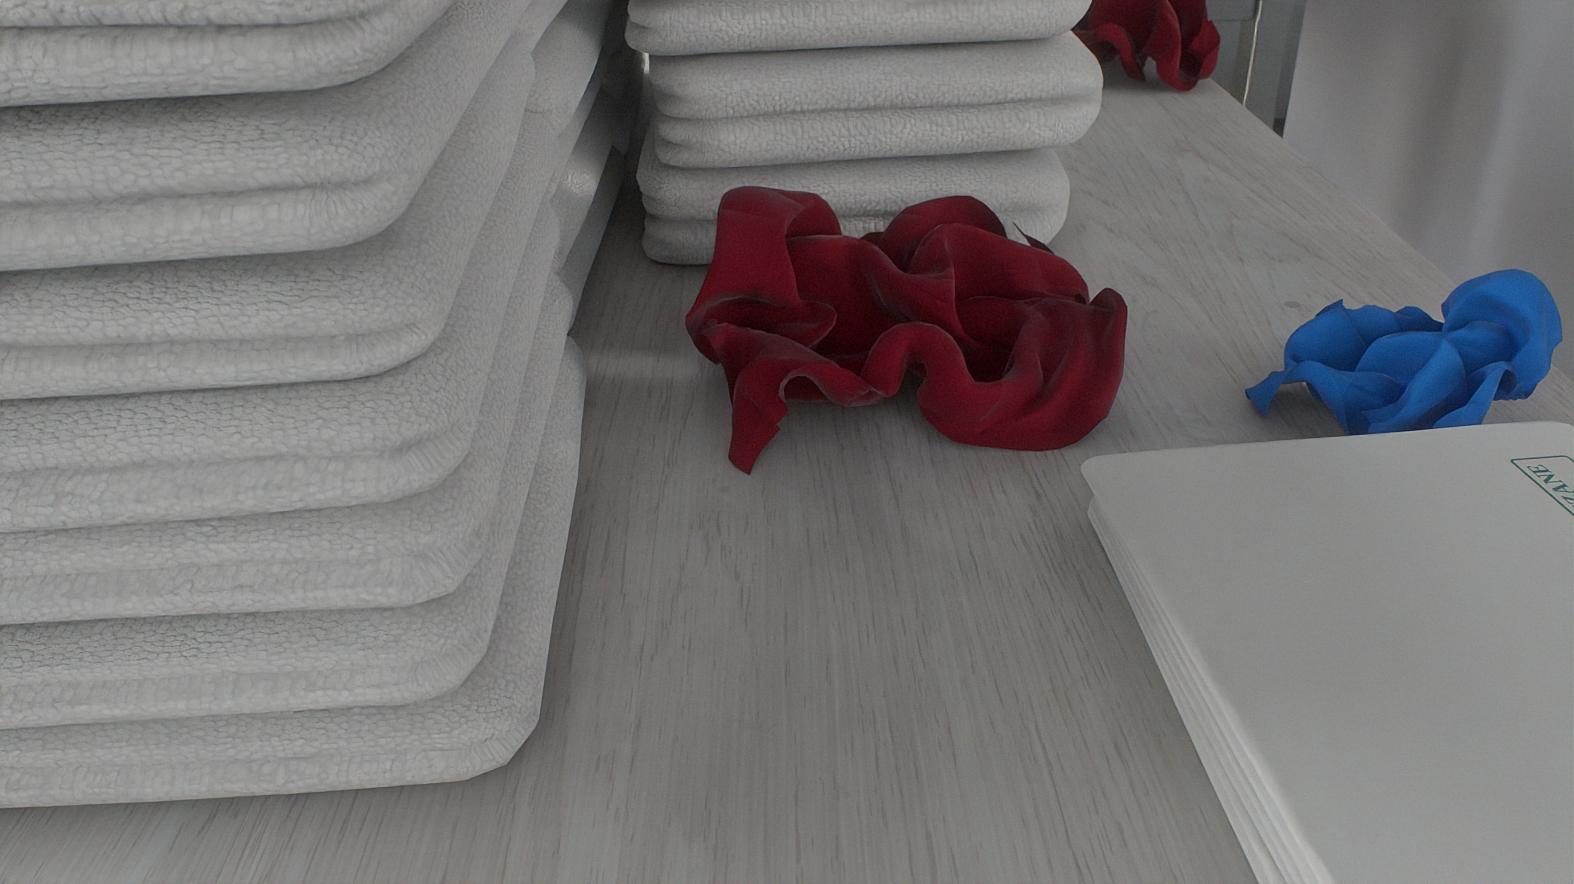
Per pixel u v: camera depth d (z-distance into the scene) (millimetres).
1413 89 1542
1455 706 332
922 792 355
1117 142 846
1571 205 1298
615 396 562
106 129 261
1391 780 311
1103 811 347
